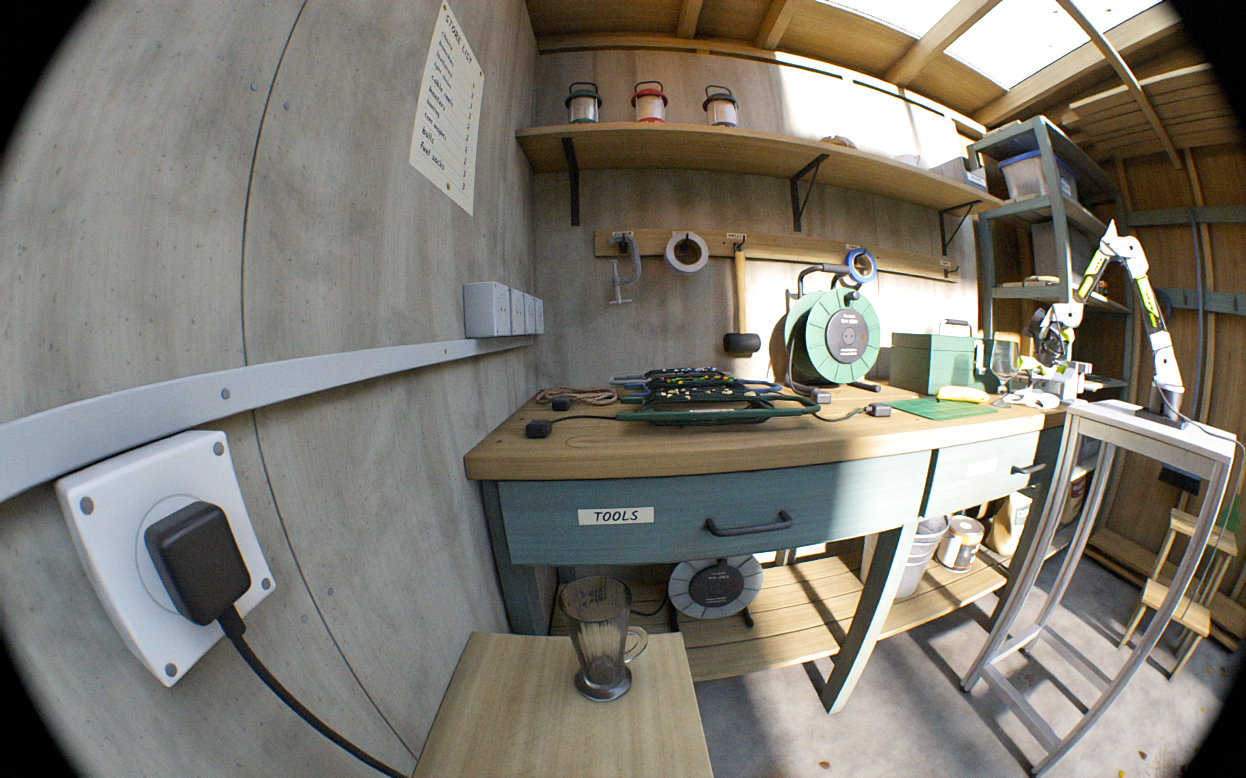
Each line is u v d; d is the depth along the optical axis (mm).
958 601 763
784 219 1008
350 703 178
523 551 534
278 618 144
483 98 498
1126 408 376
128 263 59
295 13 97
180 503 73
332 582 206
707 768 240
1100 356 969
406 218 333
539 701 330
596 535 532
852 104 924
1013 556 886
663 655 406
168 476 69
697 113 935
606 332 1056
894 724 604
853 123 940
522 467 500
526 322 715
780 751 630
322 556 202
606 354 1068
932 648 820
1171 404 215
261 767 73
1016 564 735
